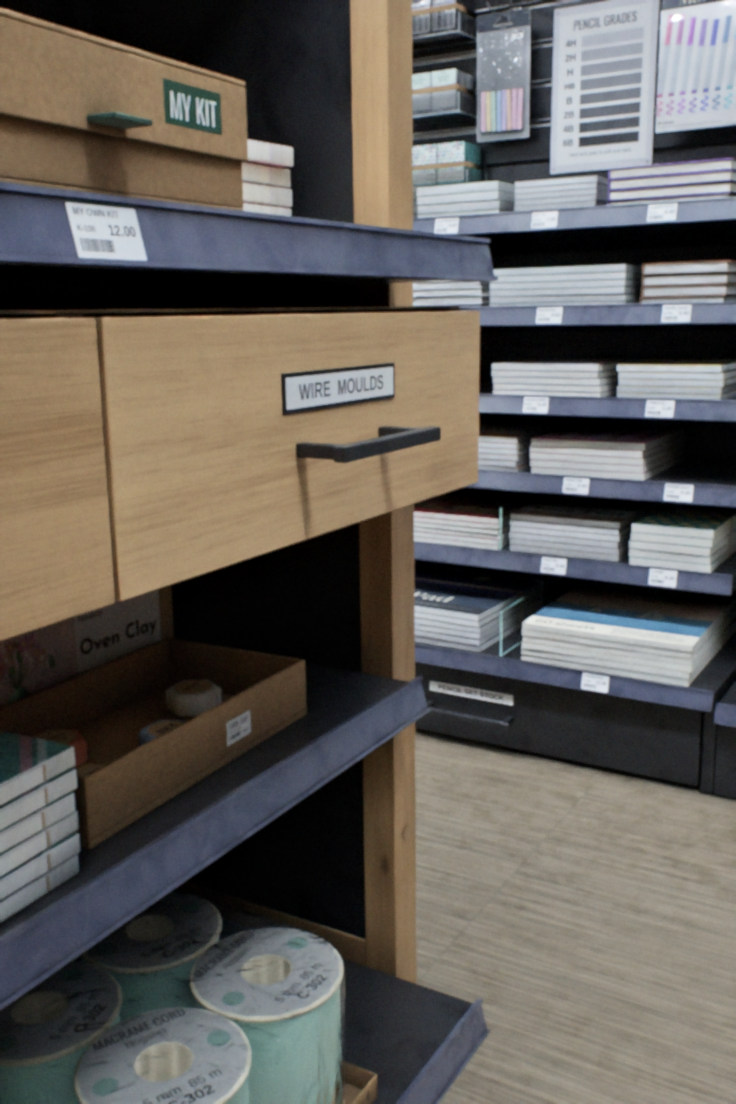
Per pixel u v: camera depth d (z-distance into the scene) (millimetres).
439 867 1610
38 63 494
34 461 497
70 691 887
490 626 2039
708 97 1998
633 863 1614
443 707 2070
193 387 588
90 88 523
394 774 1052
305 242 663
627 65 2124
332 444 669
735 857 1629
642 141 2137
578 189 1856
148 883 692
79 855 700
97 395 527
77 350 513
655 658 1834
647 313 1792
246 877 1182
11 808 619
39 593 508
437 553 2085
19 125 493
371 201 943
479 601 2085
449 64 2312
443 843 1682
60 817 656
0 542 485
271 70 970
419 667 2080
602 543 1953
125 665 944
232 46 986
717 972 1351
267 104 979
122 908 672
